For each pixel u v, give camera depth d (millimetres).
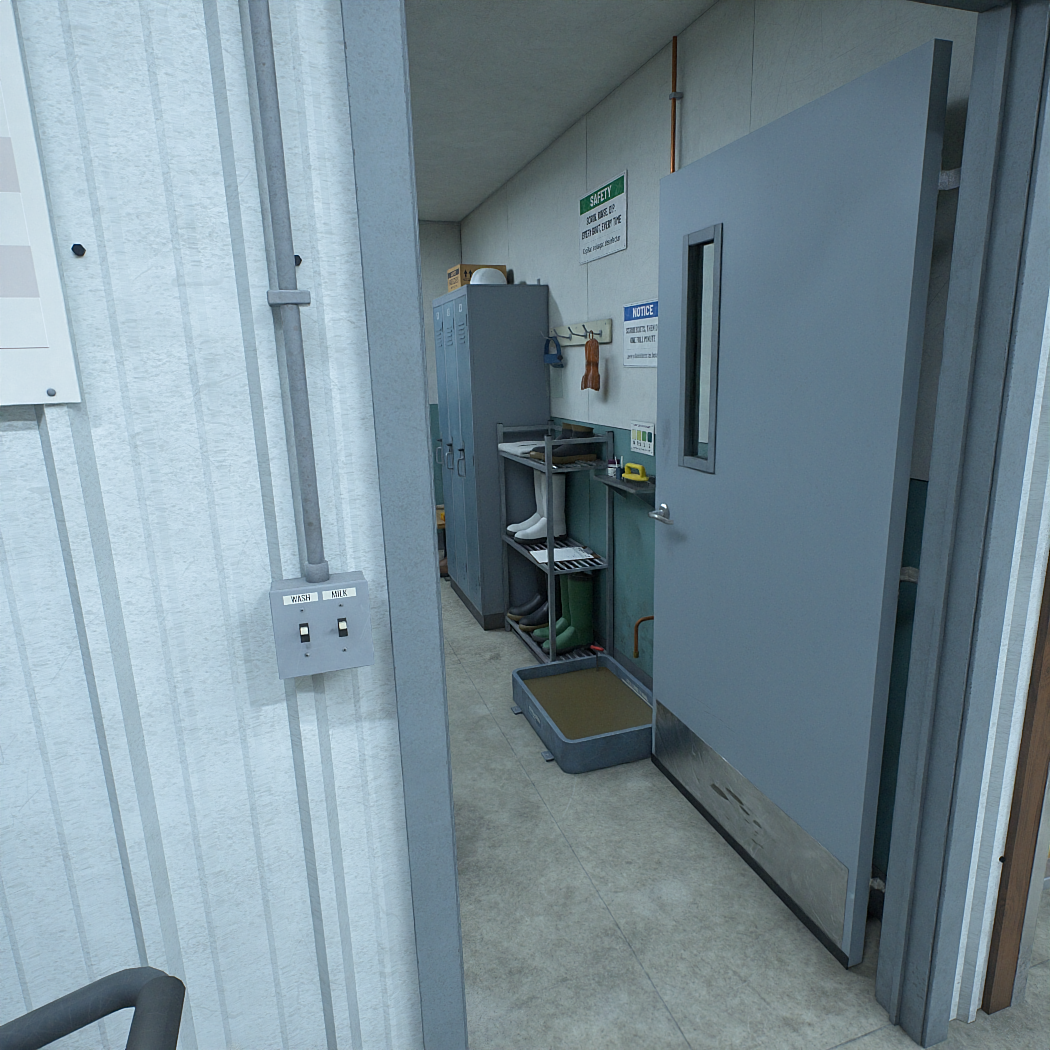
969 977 1578
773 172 1712
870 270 1463
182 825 938
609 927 1907
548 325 3795
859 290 1496
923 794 1466
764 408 1836
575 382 3533
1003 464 1248
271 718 947
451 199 4633
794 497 1760
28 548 812
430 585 948
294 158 816
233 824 961
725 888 2034
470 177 4104
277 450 859
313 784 966
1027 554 1350
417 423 896
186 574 873
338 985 1046
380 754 1010
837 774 1713
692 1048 1565
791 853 1917
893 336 1425
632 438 2991
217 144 788
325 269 849
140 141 765
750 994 1694
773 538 1855
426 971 1077
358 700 979
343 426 895
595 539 3495
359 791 1011
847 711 1659
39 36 718
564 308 3572
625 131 2790
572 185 3325
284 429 857
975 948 1558
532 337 3780
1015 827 1509
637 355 2873
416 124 3179
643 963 1790
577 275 3376
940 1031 1552
